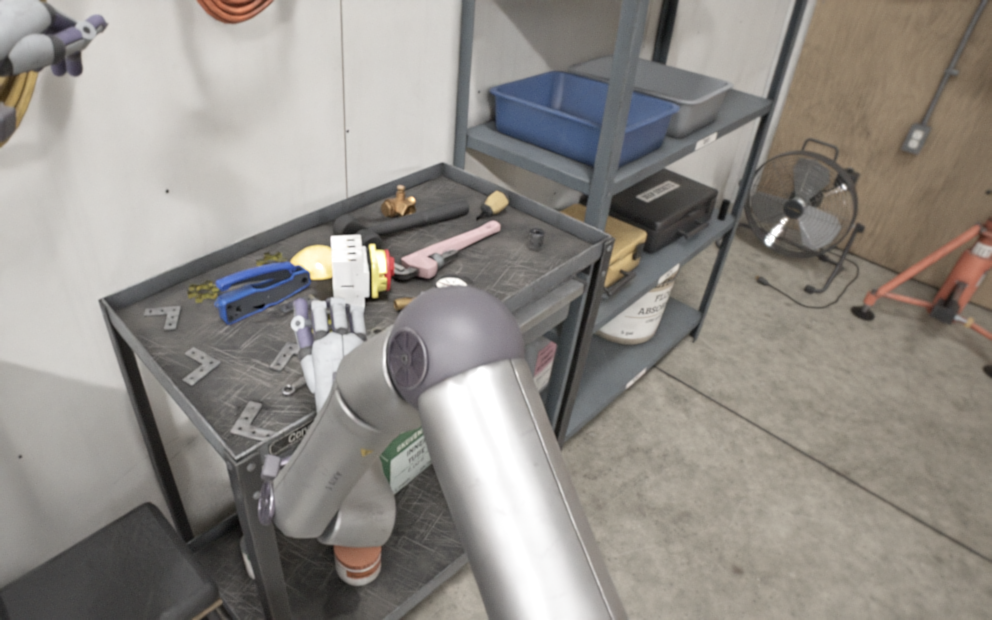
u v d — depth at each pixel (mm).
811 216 2538
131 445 1295
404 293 1060
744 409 1991
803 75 2617
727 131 1569
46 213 960
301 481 571
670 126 1455
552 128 1353
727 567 1538
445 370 404
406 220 1199
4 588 1077
